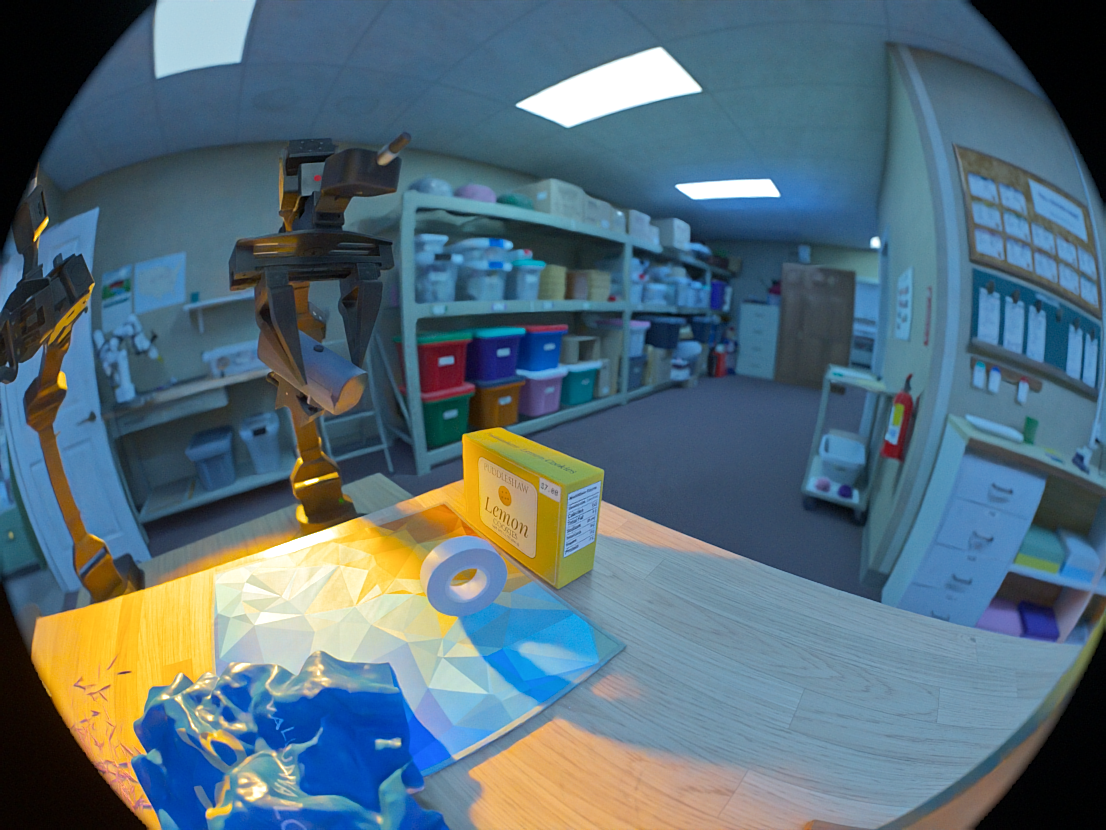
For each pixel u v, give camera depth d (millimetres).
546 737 176
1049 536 376
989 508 602
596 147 2718
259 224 1784
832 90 1084
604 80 1599
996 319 633
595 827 110
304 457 552
